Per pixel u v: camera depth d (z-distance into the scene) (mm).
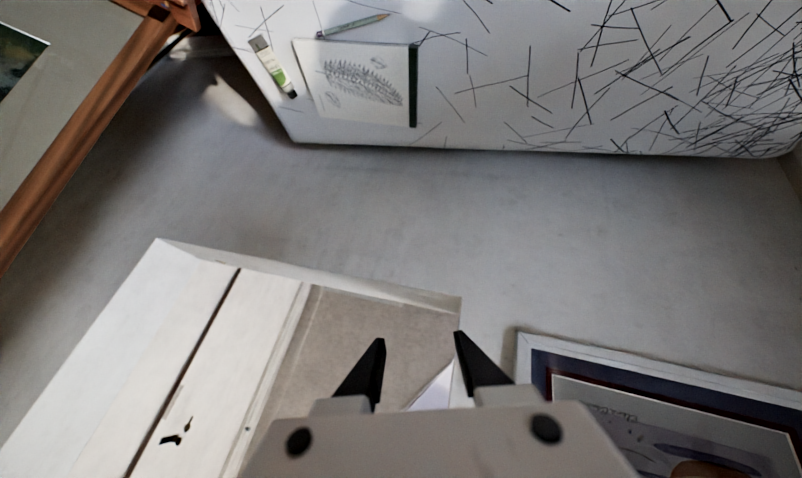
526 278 463
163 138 948
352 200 630
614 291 427
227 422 1093
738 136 398
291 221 635
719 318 383
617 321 406
